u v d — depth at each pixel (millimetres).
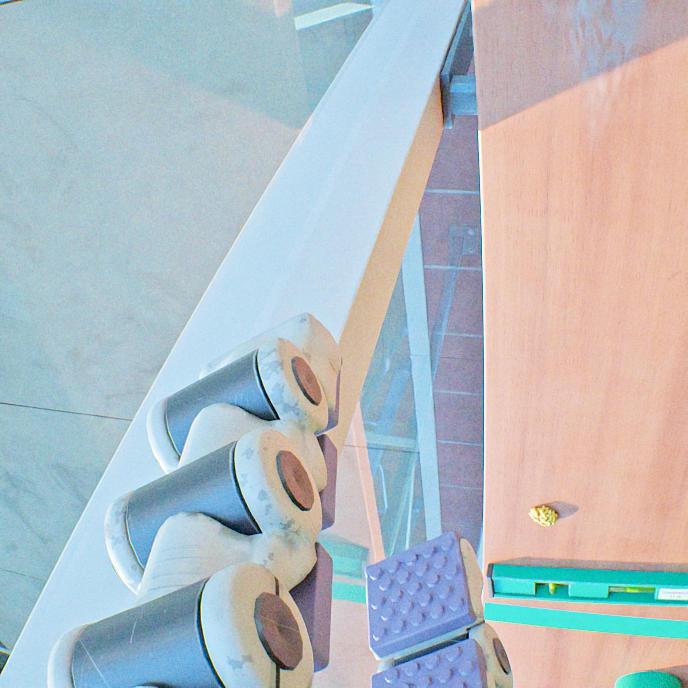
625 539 797
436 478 2311
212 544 83
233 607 66
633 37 445
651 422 670
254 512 86
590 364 643
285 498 87
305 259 382
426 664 136
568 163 521
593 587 849
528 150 523
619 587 863
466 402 2060
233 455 90
